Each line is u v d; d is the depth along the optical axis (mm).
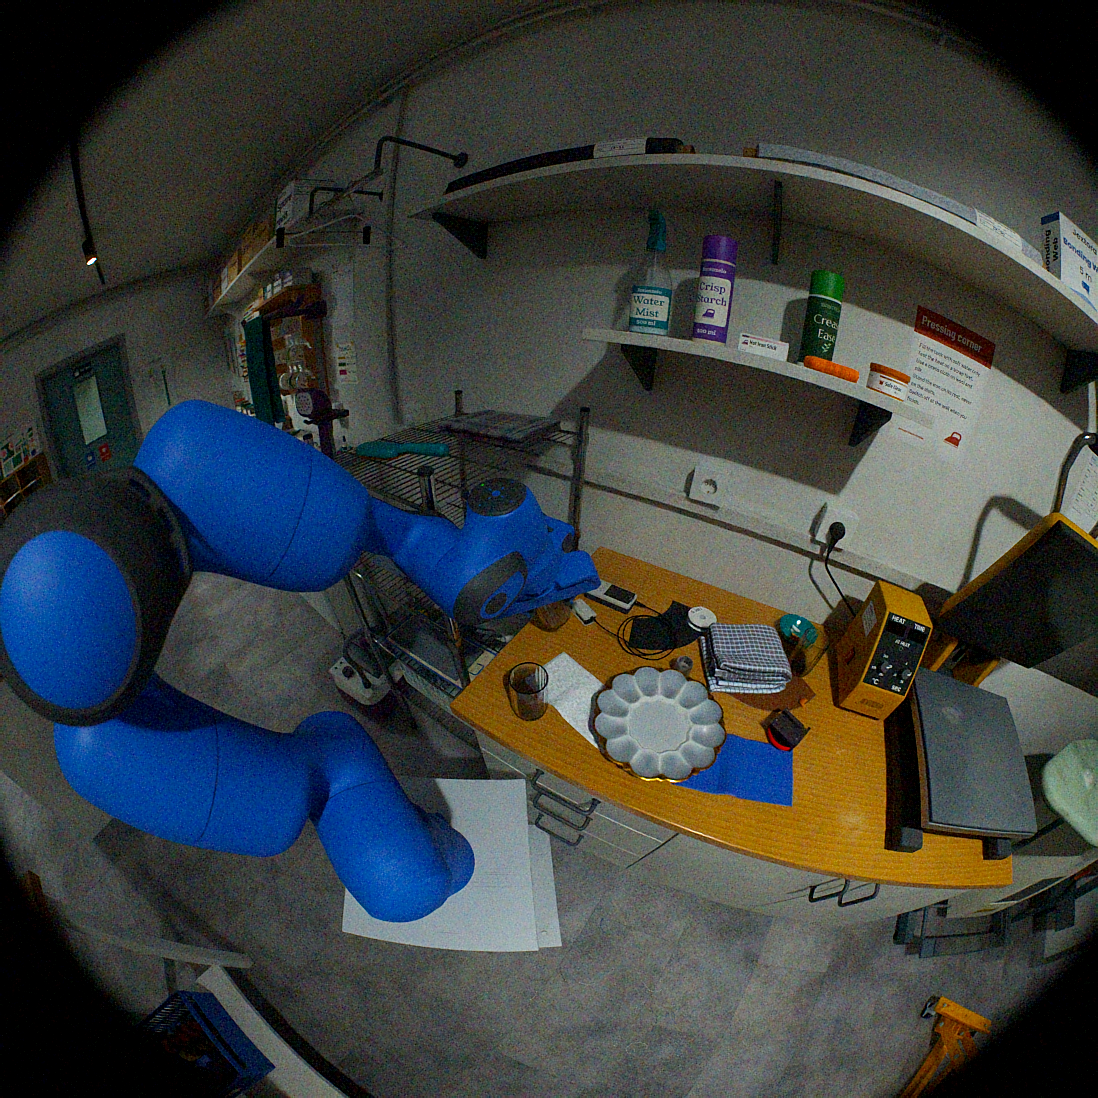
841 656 683
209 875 501
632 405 844
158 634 84
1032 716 471
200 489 125
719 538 894
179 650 1293
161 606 87
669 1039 356
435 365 1076
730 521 832
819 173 261
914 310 413
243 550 159
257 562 171
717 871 562
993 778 275
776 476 748
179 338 1677
